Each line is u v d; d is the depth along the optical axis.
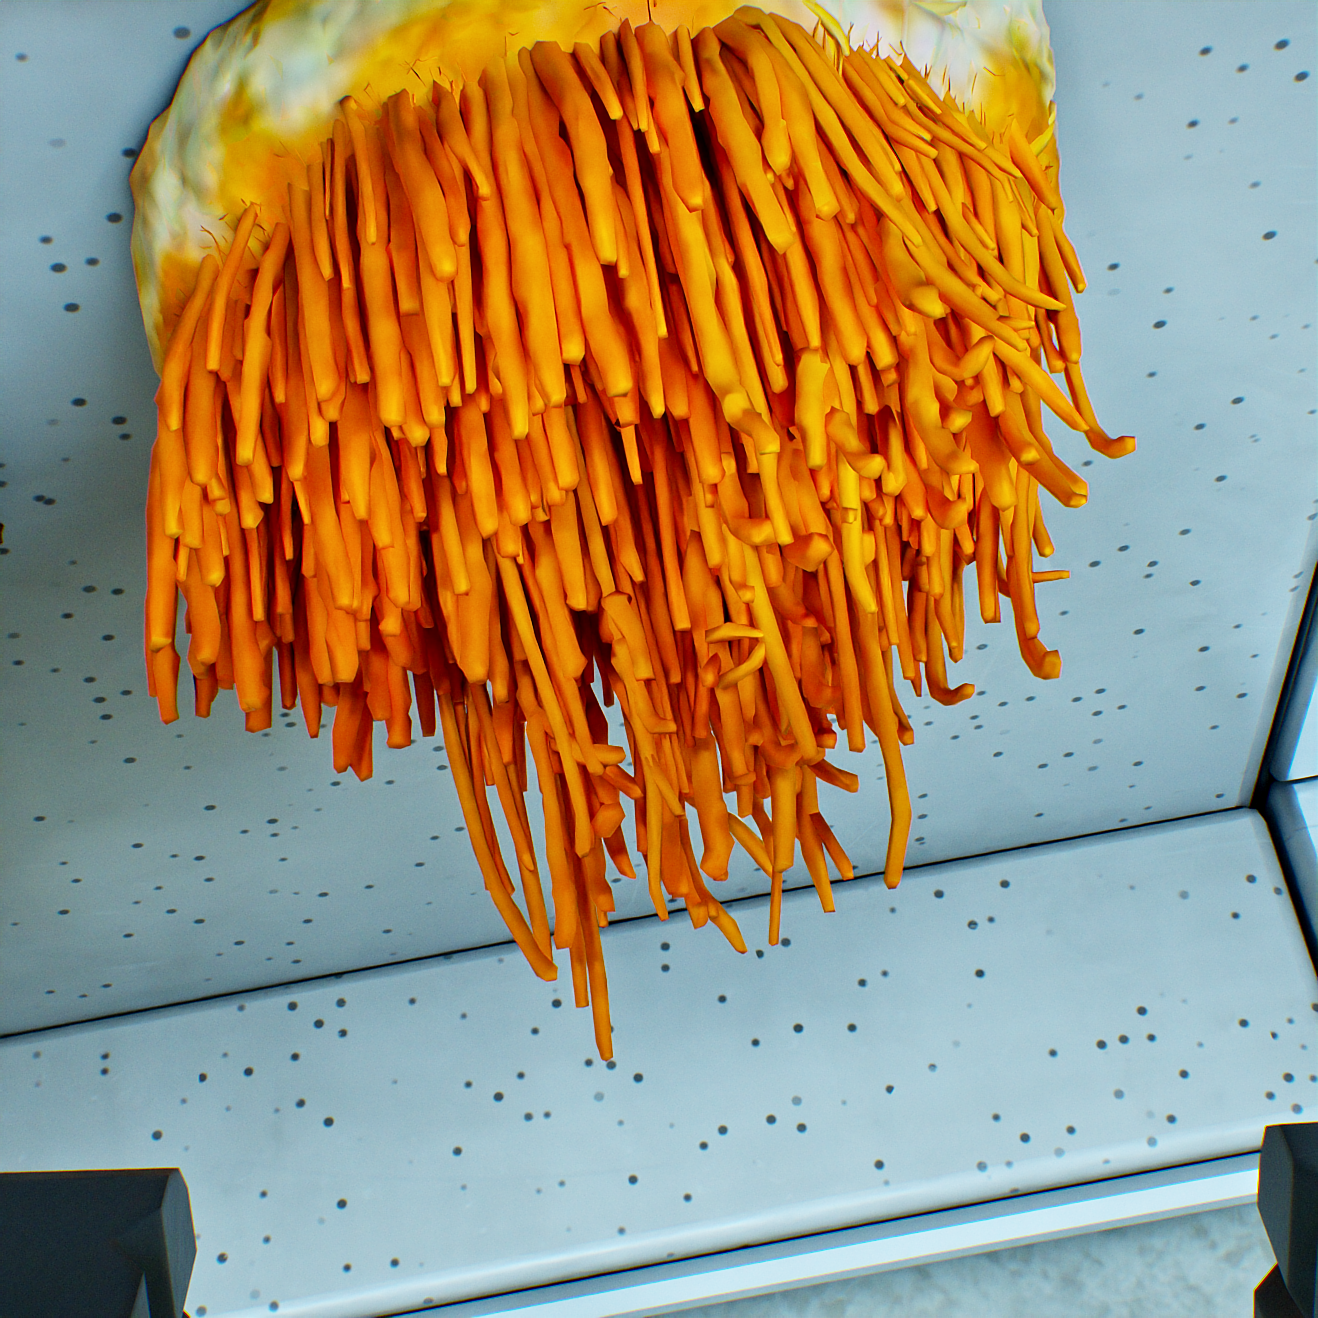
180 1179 0.127
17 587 0.313
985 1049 0.397
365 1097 0.399
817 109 0.220
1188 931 0.405
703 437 0.225
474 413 0.237
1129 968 0.402
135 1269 0.118
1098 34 0.267
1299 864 0.408
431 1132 0.396
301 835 0.373
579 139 0.215
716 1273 0.386
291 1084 0.400
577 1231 0.387
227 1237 0.390
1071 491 0.215
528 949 0.255
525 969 0.407
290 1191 0.392
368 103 0.233
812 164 0.215
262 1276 0.387
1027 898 0.409
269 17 0.237
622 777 0.252
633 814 0.385
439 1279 0.386
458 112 0.226
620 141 0.222
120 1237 0.120
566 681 0.243
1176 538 0.348
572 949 0.265
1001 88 0.244
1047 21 0.264
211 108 0.241
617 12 0.230
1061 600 0.356
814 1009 0.402
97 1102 0.400
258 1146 0.396
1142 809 0.411
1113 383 0.317
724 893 0.411
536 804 0.377
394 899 0.394
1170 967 0.402
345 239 0.225
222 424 0.253
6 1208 0.122
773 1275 0.386
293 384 0.237
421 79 0.232
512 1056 0.401
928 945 0.406
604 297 0.213
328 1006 0.406
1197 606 0.363
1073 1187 0.391
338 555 0.237
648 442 0.246
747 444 0.219
